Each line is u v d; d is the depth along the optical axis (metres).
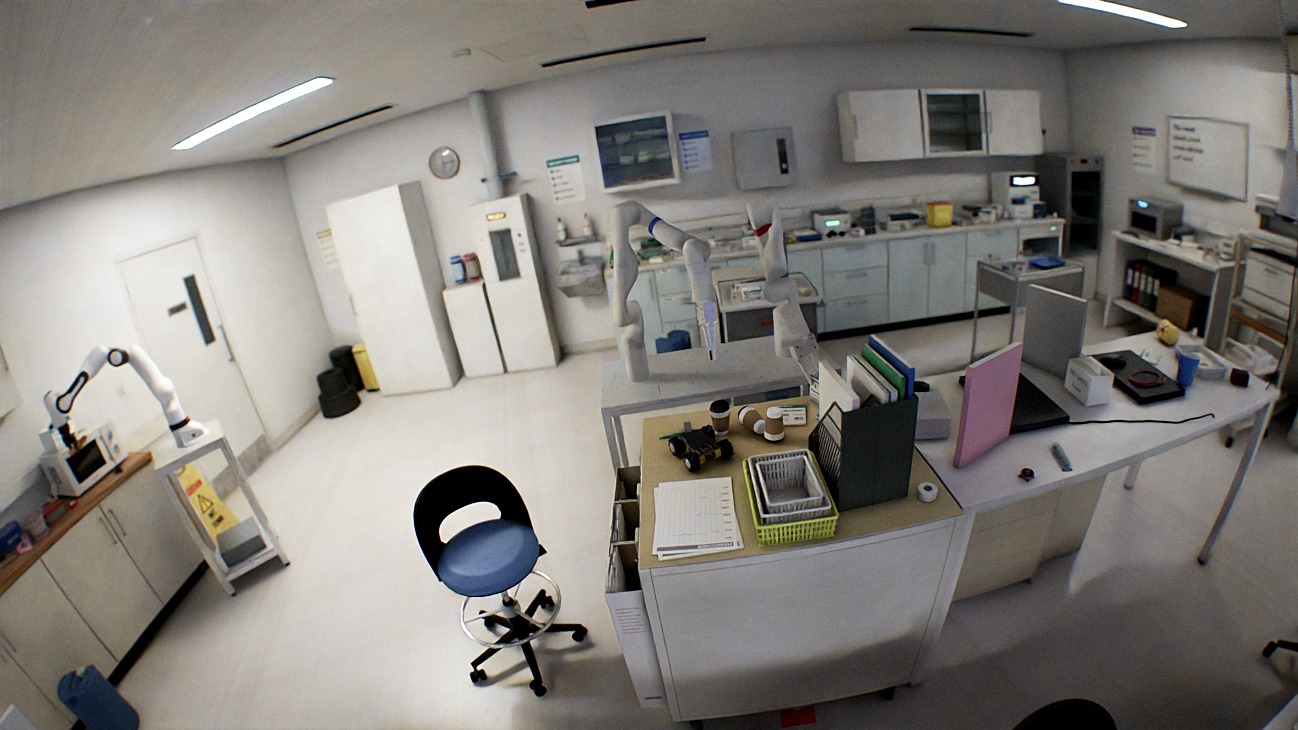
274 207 4.344
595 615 2.116
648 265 4.188
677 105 4.261
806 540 1.171
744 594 1.213
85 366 1.763
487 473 1.932
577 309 4.984
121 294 2.554
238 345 3.751
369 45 2.042
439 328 4.678
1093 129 3.648
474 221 4.400
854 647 1.302
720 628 1.265
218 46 1.361
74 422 2.069
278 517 3.082
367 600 2.312
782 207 4.551
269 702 1.671
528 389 4.516
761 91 4.179
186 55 1.296
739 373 2.063
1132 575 1.485
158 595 2.050
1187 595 1.245
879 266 4.108
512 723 1.630
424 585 2.400
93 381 2.263
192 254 3.287
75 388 1.693
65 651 1.307
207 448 2.224
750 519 1.284
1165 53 2.424
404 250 4.321
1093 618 1.406
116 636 1.663
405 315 4.545
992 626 1.582
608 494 2.947
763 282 3.190
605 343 5.086
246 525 2.597
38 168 1.420
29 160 1.271
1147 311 3.101
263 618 2.176
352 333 5.166
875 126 3.929
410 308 4.518
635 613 1.324
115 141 1.744
